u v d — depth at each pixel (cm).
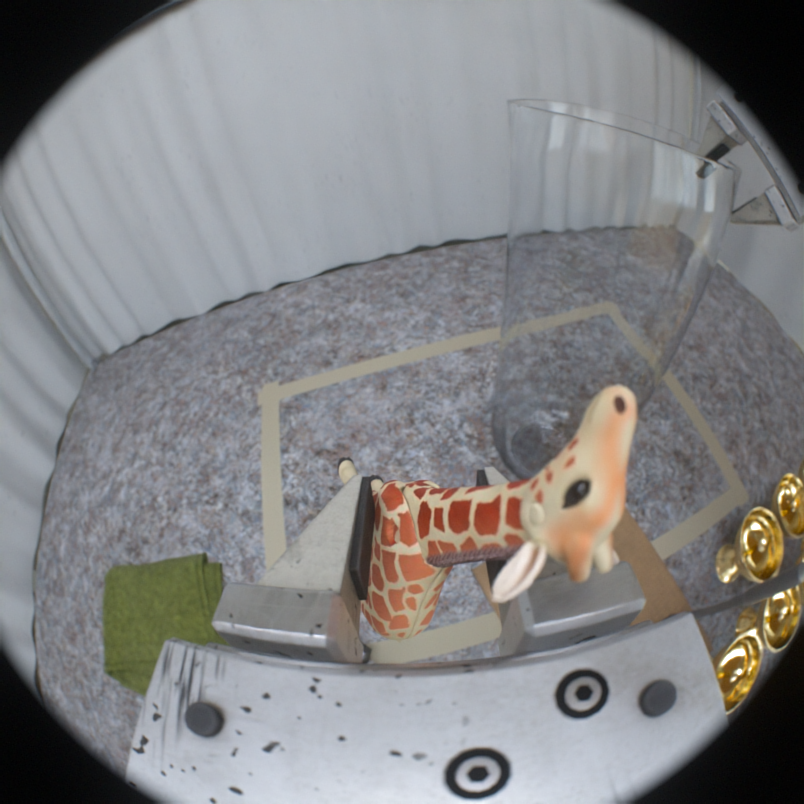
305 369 60.4
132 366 71.4
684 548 32.6
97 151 39.4
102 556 41.8
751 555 25.0
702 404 44.4
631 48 37.5
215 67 36.7
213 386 61.6
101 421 61.5
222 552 41.8
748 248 55.6
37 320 55.3
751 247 54.2
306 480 47.3
